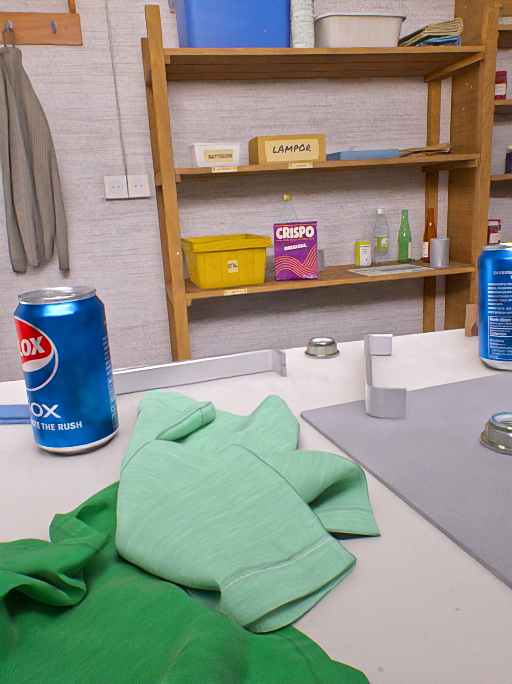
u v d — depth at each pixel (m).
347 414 0.468
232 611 0.239
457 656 0.228
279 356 0.582
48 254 2.137
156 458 0.356
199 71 2.068
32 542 0.300
